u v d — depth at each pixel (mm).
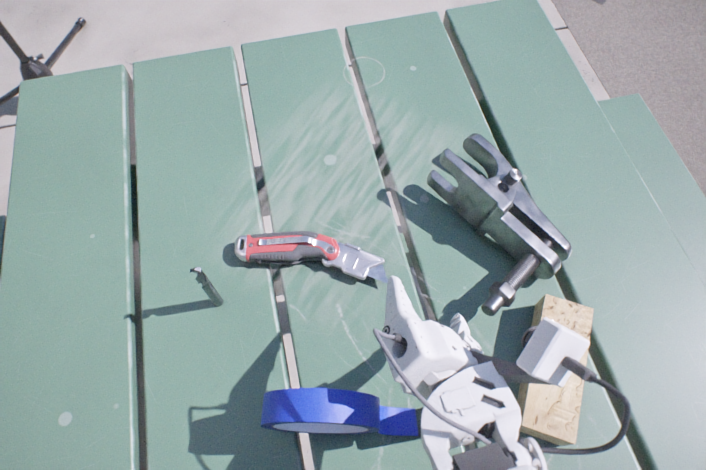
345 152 607
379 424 413
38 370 492
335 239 554
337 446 458
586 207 570
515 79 658
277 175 593
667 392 477
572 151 605
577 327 473
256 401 477
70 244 554
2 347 502
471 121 627
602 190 580
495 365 344
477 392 331
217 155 607
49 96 652
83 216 570
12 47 1378
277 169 597
